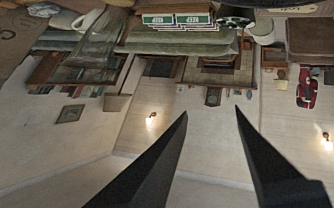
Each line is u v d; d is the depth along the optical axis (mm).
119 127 3499
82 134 2861
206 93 3307
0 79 558
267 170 91
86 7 599
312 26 1908
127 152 3278
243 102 3106
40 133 2374
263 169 92
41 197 2034
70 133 2703
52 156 2486
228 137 2872
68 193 2134
